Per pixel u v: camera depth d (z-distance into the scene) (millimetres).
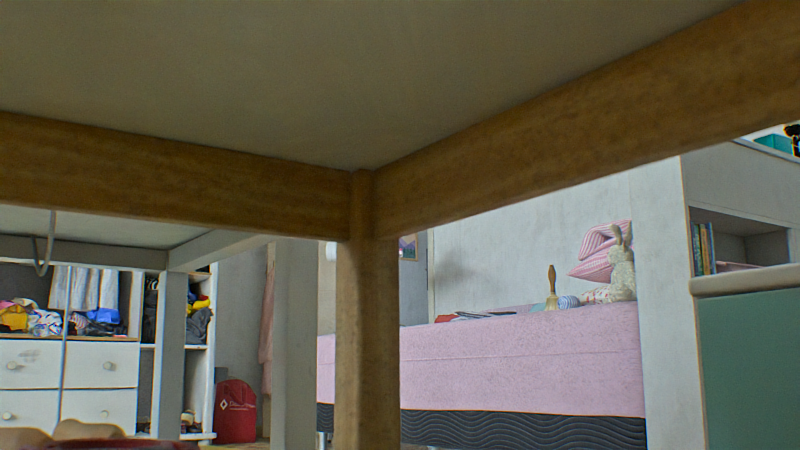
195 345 3800
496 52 416
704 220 1887
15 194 490
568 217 3352
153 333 3698
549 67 437
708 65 369
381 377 613
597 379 1868
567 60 427
